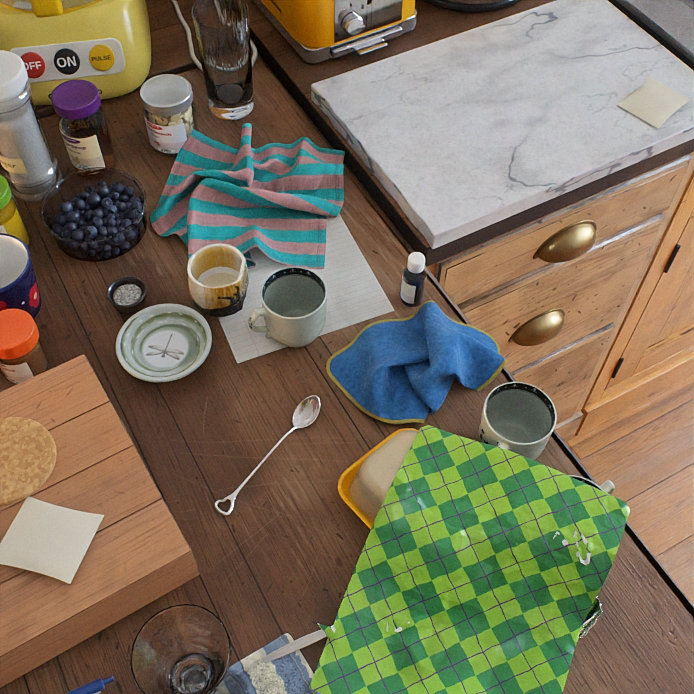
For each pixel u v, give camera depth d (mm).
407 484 740
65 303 914
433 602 716
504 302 1168
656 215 1230
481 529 713
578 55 1123
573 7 1184
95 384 767
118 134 1067
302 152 1025
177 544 682
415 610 717
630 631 722
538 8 1181
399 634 711
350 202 1005
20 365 818
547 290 1208
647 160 1060
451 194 973
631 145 1024
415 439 766
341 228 981
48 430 740
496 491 726
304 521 775
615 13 1177
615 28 1158
